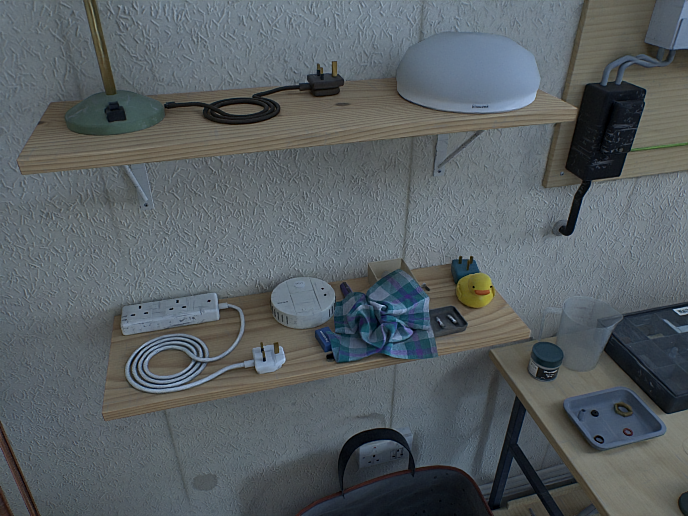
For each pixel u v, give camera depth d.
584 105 1.013
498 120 0.759
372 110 0.770
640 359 1.202
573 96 1.014
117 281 0.988
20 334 0.994
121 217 0.924
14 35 0.743
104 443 1.194
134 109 0.701
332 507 1.315
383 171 1.012
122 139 0.672
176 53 0.809
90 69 0.790
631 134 0.989
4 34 0.740
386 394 1.358
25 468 1.172
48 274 0.945
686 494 0.982
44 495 1.231
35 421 1.111
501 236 1.176
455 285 1.108
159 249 0.976
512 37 0.937
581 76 0.996
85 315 1.008
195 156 0.672
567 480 1.805
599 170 1.042
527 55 0.775
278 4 0.810
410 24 0.878
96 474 1.239
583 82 1.004
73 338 1.028
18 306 0.962
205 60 0.825
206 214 0.963
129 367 0.904
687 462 1.054
